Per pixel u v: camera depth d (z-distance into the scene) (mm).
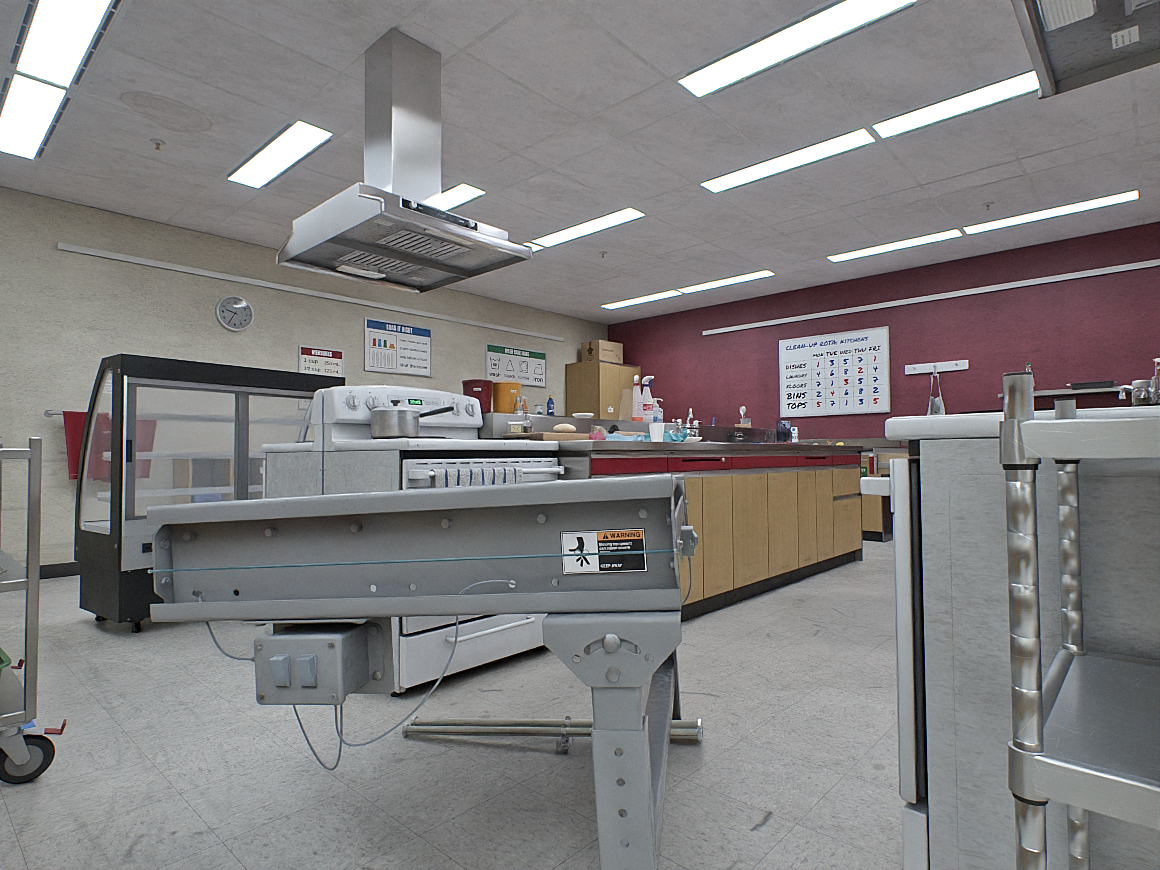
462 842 1403
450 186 4462
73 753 1841
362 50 2965
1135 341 5328
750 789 1617
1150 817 555
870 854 1351
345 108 3457
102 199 4646
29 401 4497
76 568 4663
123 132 3694
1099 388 5295
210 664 2627
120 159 4028
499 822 1479
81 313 4727
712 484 3390
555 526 1009
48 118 3549
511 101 3400
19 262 4477
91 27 2803
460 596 986
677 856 1349
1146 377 5278
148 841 1415
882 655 2681
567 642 923
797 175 4325
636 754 901
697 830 1442
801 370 7259
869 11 2737
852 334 6882
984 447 1051
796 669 2515
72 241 4699
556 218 5078
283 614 1041
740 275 6736
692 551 1412
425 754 1819
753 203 4805
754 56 3041
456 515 1040
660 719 1491
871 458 2452
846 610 3456
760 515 3783
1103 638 944
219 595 1115
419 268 3169
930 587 1102
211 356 5368
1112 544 939
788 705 2155
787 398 7366
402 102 2829
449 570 1039
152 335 5057
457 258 3013
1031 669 619
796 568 4132
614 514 992
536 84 3246
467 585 1033
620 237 5535
